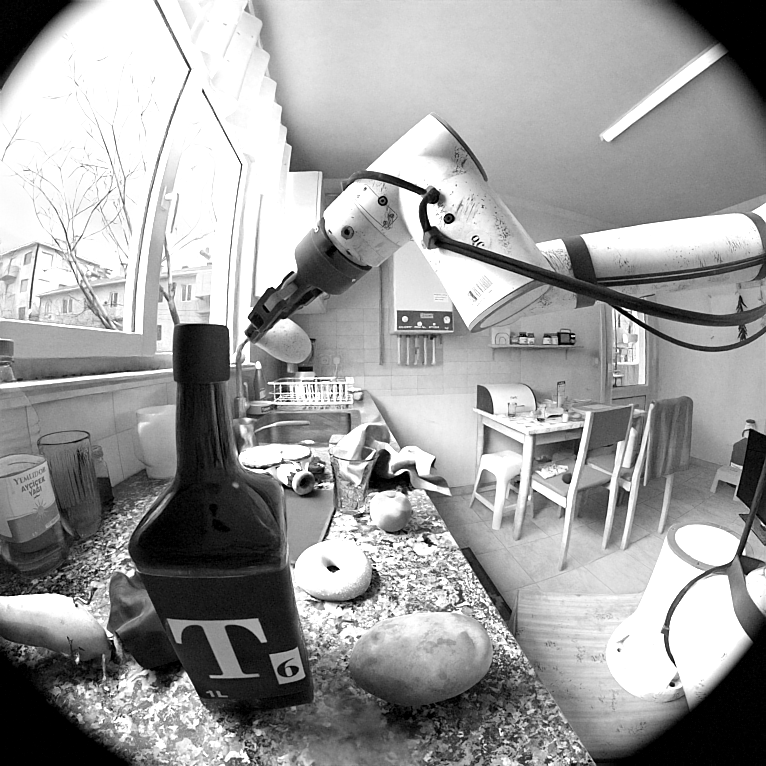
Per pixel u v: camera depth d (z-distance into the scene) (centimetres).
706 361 177.4
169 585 9.6
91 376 38.5
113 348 48.0
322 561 27.0
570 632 27.0
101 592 16.9
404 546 32.9
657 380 236.7
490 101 114.4
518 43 73.8
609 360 228.9
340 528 37.3
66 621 9.5
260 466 47.6
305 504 43.3
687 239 16.4
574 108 104.2
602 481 122.1
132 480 44.0
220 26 36.6
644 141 108.4
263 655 11.0
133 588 16.8
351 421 106.3
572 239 23.1
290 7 61.4
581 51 67.4
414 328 179.2
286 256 135.2
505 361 216.8
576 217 222.9
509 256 16.5
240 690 10.3
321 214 147.4
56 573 16.3
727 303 150.1
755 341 123.7
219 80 48.6
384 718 10.9
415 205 19.8
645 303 11.2
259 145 80.9
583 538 132.8
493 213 17.2
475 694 12.1
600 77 77.6
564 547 111.9
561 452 205.4
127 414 47.3
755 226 11.9
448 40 79.3
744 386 135.0
